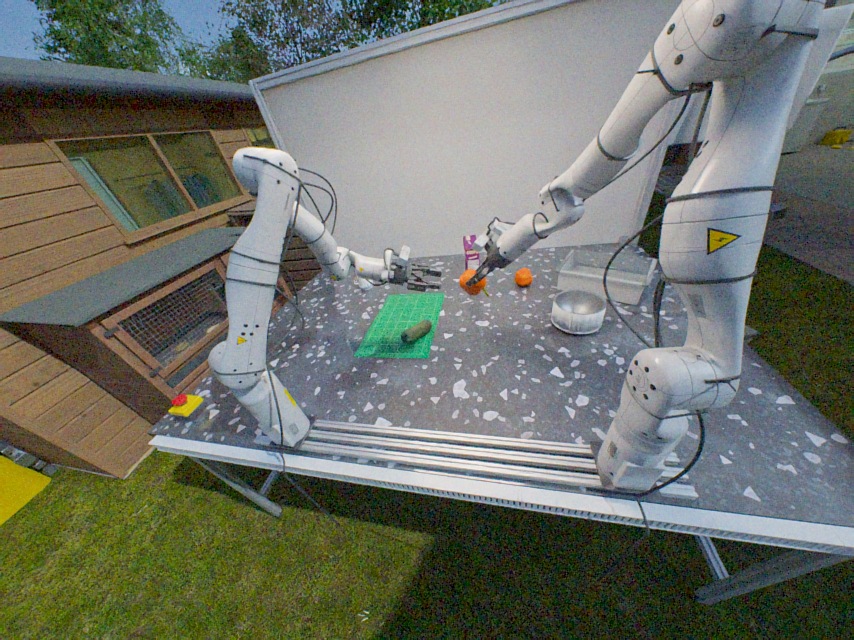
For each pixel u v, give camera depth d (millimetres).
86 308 1219
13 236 1321
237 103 2542
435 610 1026
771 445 565
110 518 1518
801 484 504
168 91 1809
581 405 713
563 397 741
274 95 1319
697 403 356
